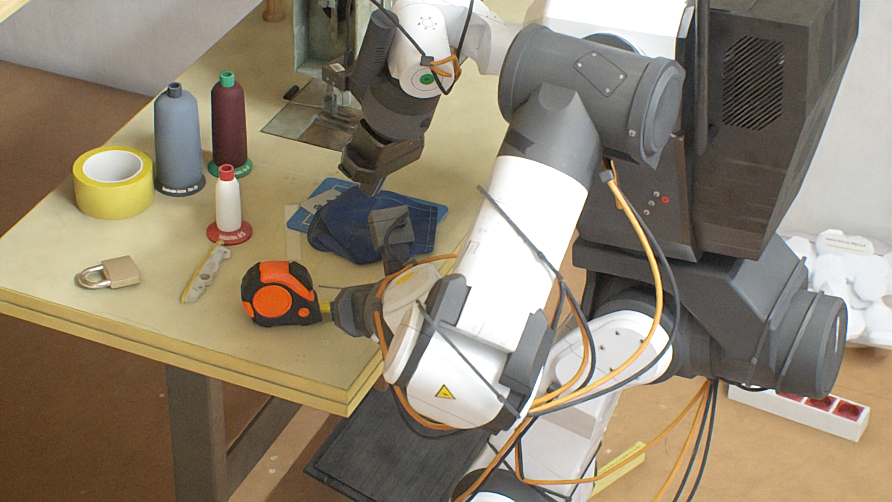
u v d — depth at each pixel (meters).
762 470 3.395
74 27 4.389
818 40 1.877
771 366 2.096
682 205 1.985
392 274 2.086
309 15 2.727
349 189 2.560
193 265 2.506
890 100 3.667
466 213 2.618
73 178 2.668
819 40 1.881
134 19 4.307
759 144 1.923
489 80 2.911
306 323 2.402
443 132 2.787
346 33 2.461
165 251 2.530
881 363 3.651
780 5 1.875
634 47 1.882
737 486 3.359
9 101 4.373
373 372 2.370
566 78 1.792
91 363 3.601
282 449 3.416
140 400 3.517
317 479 3.186
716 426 3.491
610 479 3.352
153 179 2.670
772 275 2.114
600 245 2.125
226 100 2.614
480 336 1.752
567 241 1.793
